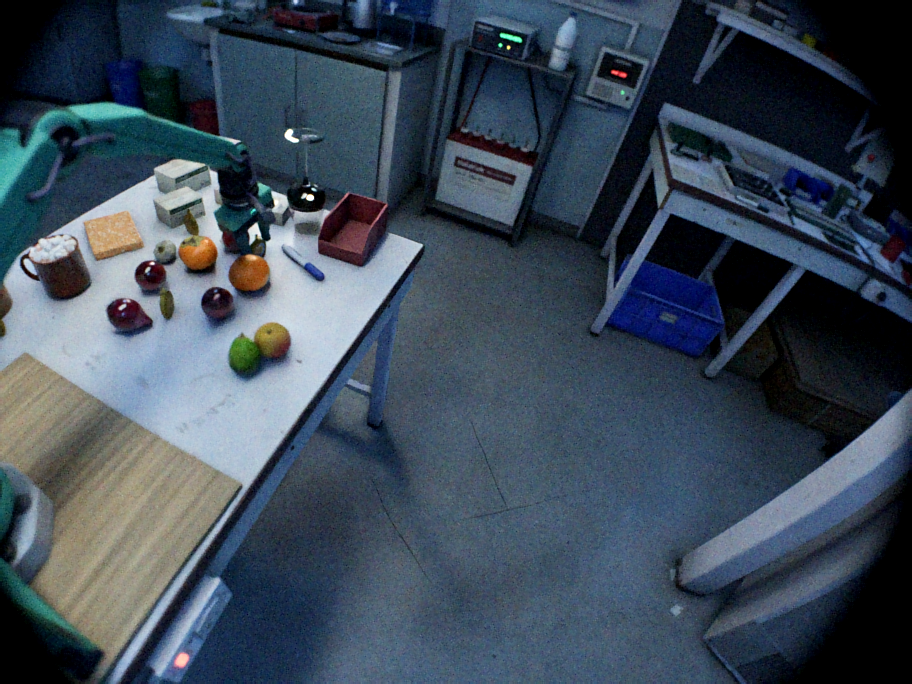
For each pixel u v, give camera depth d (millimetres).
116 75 2747
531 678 1093
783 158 2052
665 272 2236
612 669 1132
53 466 537
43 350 670
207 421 646
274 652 1039
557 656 1141
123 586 462
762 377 2127
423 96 2383
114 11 2746
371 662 1065
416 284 2170
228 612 1082
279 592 1143
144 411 636
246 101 2319
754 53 1823
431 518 1369
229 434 638
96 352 690
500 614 1202
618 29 1983
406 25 2289
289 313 832
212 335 762
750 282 2532
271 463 632
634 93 2053
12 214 355
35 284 765
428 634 1136
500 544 1347
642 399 1889
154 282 779
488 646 1137
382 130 2197
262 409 678
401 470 1466
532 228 2764
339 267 954
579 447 1656
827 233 1526
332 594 1166
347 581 1197
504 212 2536
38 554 440
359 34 2161
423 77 2269
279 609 1113
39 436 560
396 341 1876
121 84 2802
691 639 1212
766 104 1939
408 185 2732
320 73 2087
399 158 2398
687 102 2076
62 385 623
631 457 1663
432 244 2442
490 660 1113
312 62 2063
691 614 1268
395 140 2240
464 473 1499
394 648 1098
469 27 2207
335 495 1367
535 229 2762
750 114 1996
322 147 2353
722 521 1522
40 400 597
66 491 519
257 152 2515
